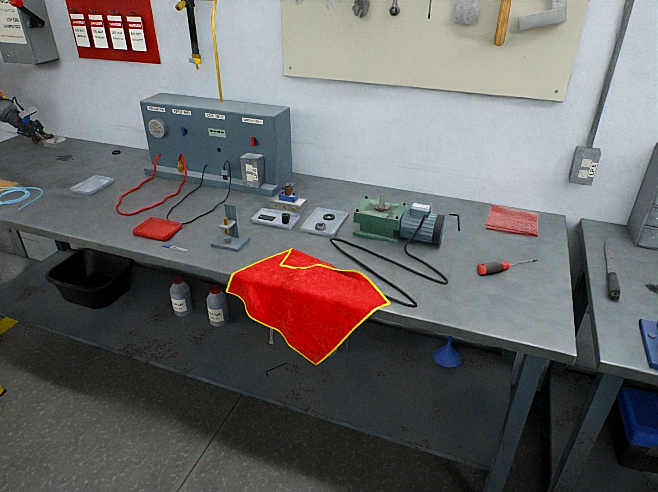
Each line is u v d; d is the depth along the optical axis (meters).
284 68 1.848
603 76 1.501
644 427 1.556
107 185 1.951
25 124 2.242
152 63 2.053
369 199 1.656
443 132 1.768
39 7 2.086
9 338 2.489
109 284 2.279
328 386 1.937
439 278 1.415
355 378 1.973
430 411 1.833
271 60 1.868
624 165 1.605
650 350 1.140
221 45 1.911
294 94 1.904
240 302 2.389
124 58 2.090
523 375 1.340
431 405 1.857
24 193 1.895
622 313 1.280
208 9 1.856
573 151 1.641
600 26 1.440
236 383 1.949
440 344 2.140
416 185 1.909
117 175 2.041
